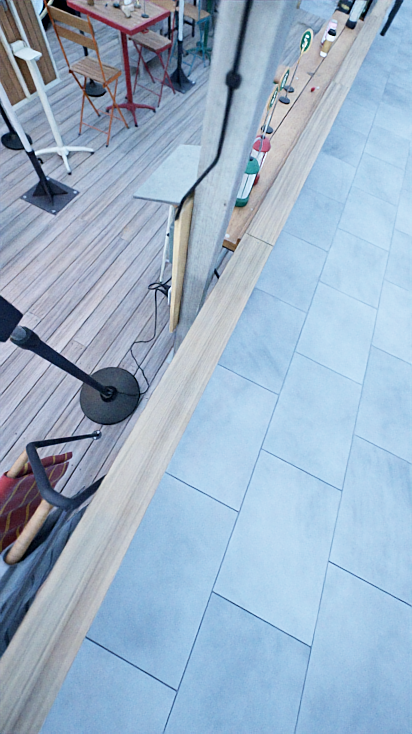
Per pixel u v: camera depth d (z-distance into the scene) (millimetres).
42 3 3006
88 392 1555
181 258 683
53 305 1783
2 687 405
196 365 659
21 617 691
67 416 1524
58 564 471
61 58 2979
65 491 1381
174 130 2761
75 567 473
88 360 1671
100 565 479
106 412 1523
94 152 2452
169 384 629
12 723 392
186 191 493
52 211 2086
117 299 1874
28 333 597
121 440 1516
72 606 452
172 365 649
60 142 2240
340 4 4277
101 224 2120
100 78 2133
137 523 512
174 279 745
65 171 2293
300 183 1016
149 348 1764
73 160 2361
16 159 2262
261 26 292
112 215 2175
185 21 3570
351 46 1701
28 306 1754
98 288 1886
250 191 957
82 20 1779
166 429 588
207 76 3307
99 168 2371
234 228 937
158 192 506
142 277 1979
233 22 300
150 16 2086
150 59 3263
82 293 1851
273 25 288
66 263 1928
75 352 1679
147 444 570
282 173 1024
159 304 1922
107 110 2695
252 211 986
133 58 2947
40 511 470
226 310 736
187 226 595
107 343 1734
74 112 2632
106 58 3120
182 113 2906
